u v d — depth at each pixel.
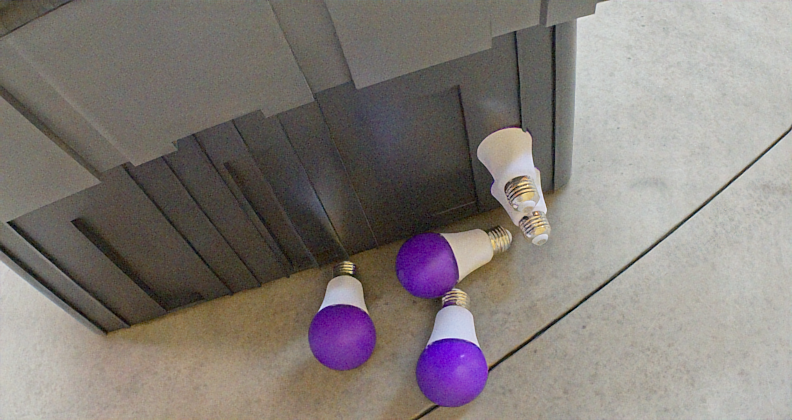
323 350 0.548
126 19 0.294
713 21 0.733
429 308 0.607
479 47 0.406
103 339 0.649
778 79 0.671
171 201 0.504
